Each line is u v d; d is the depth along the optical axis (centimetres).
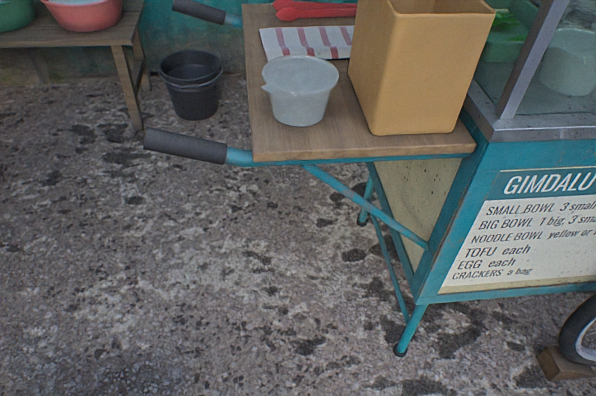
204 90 201.8
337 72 85.8
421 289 100.0
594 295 101.9
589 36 89.7
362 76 75.2
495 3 97.4
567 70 80.6
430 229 94.7
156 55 235.1
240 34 231.9
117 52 178.7
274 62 87.7
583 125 68.0
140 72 211.4
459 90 66.7
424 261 97.2
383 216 85.3
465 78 65.2
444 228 86.4
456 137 72.1
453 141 71.3
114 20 180.8
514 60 81.3
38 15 187.0
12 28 175.3
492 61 81.2
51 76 236.0
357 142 70.1
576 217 87.0
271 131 71.4
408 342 127.2
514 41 78.1
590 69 81.3
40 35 173.9
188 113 210.4
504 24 90.4
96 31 178.0
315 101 78.2
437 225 89.5
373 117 69.8
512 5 96.5
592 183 79.9
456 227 84.0
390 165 118.6
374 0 66.3
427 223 96.2
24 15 176.0
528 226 87.4
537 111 70.4
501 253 93.5
